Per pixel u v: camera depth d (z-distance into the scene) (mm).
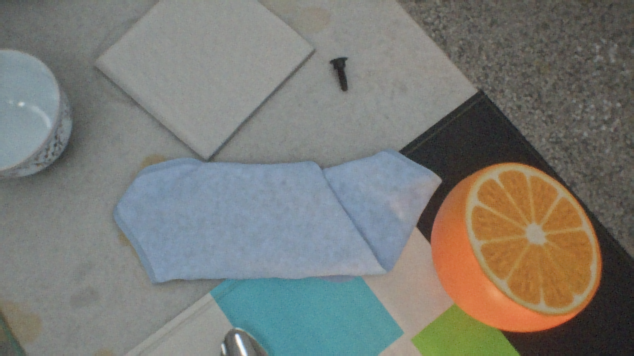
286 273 359
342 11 428
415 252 375
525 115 1323
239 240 361
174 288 370
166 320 364
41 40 421
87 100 407
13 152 388
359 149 397
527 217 315
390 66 415
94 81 411
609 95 1339
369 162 381
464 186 316
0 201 386
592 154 1297
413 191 376
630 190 1273
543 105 1331
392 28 424
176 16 420
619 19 1397
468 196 308
